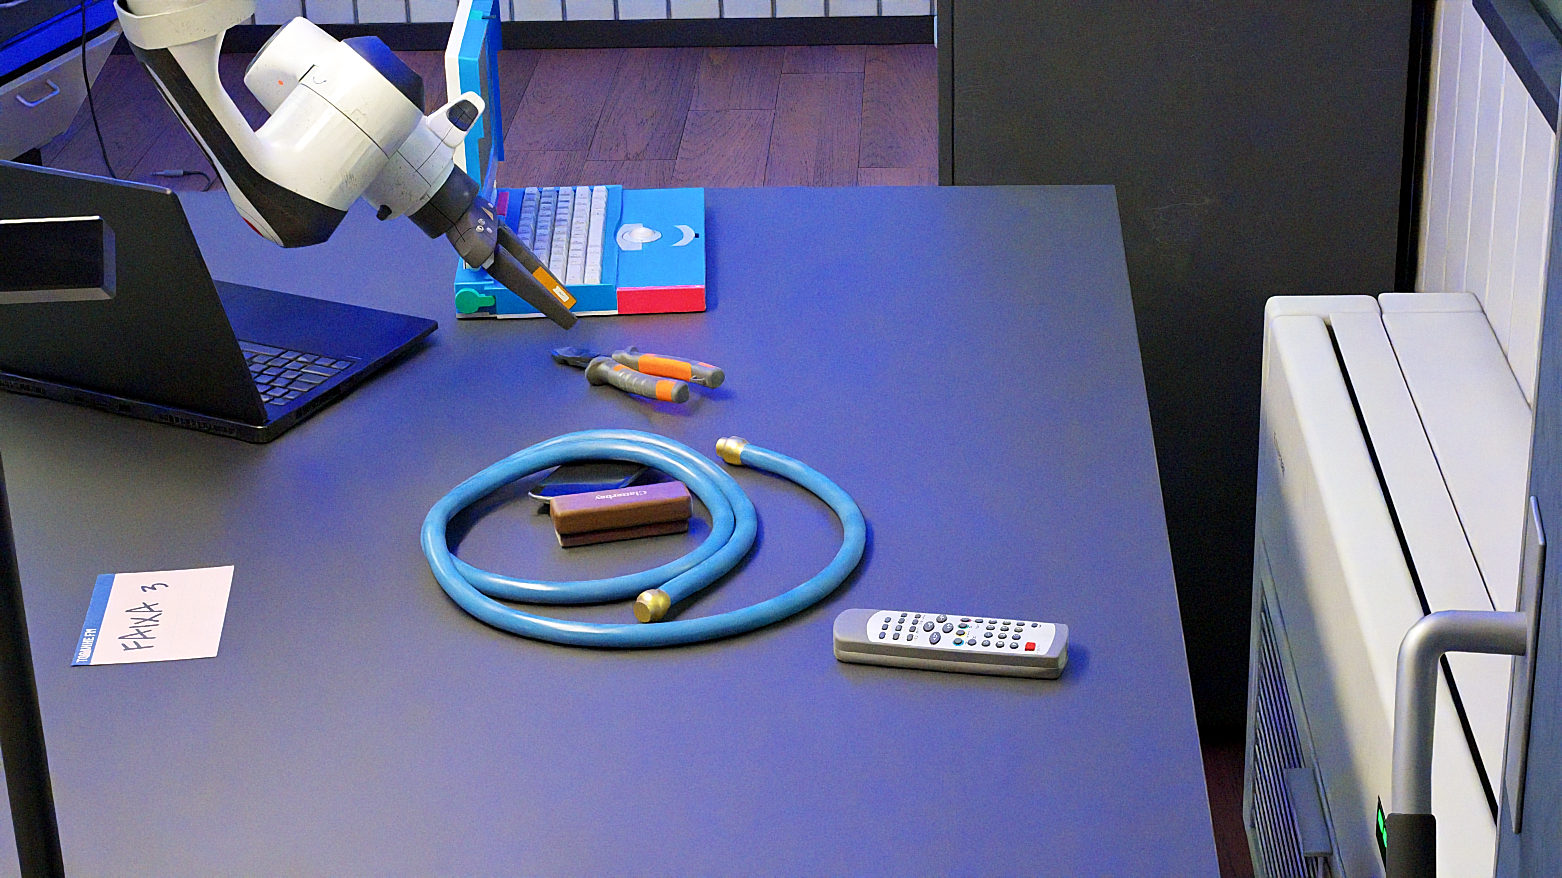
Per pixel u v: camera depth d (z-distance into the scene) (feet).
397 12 20.834
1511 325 9.010
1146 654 6.768
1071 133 10.498
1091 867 5.936
